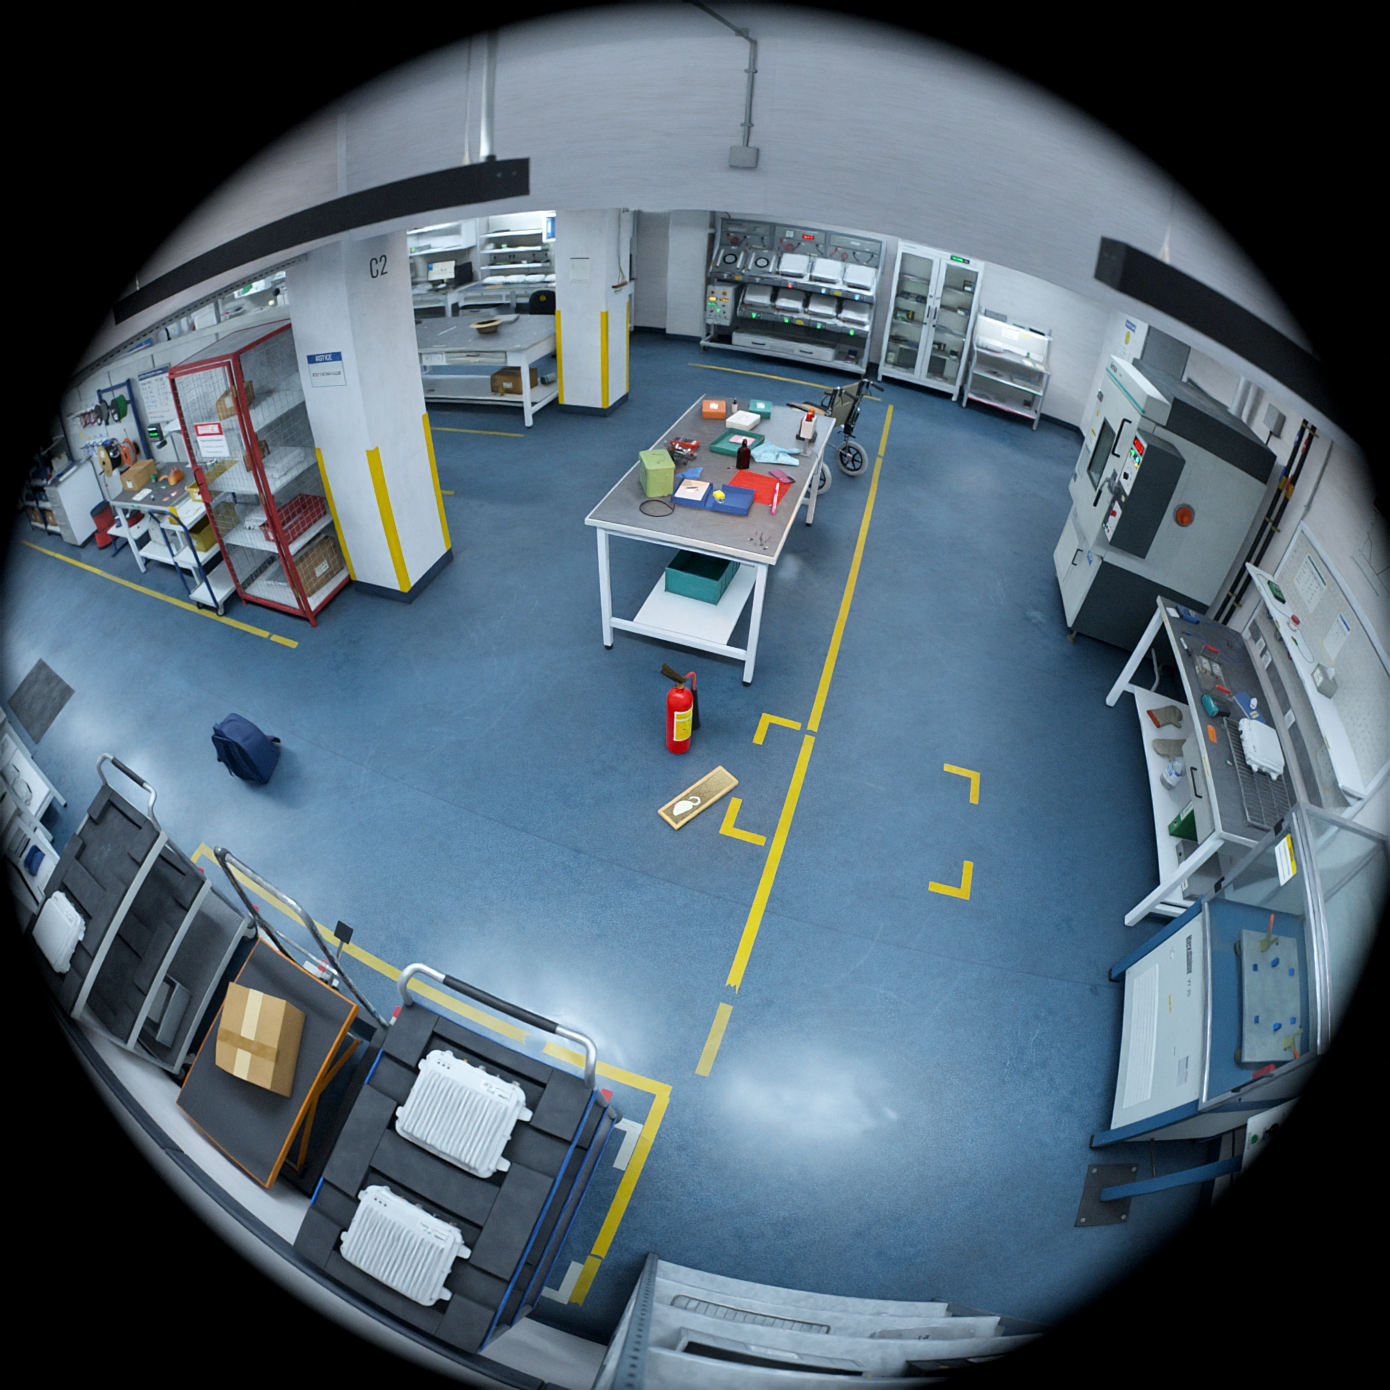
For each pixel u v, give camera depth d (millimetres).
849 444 4947
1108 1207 1582
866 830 2887
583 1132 1513
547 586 3936
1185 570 3126
